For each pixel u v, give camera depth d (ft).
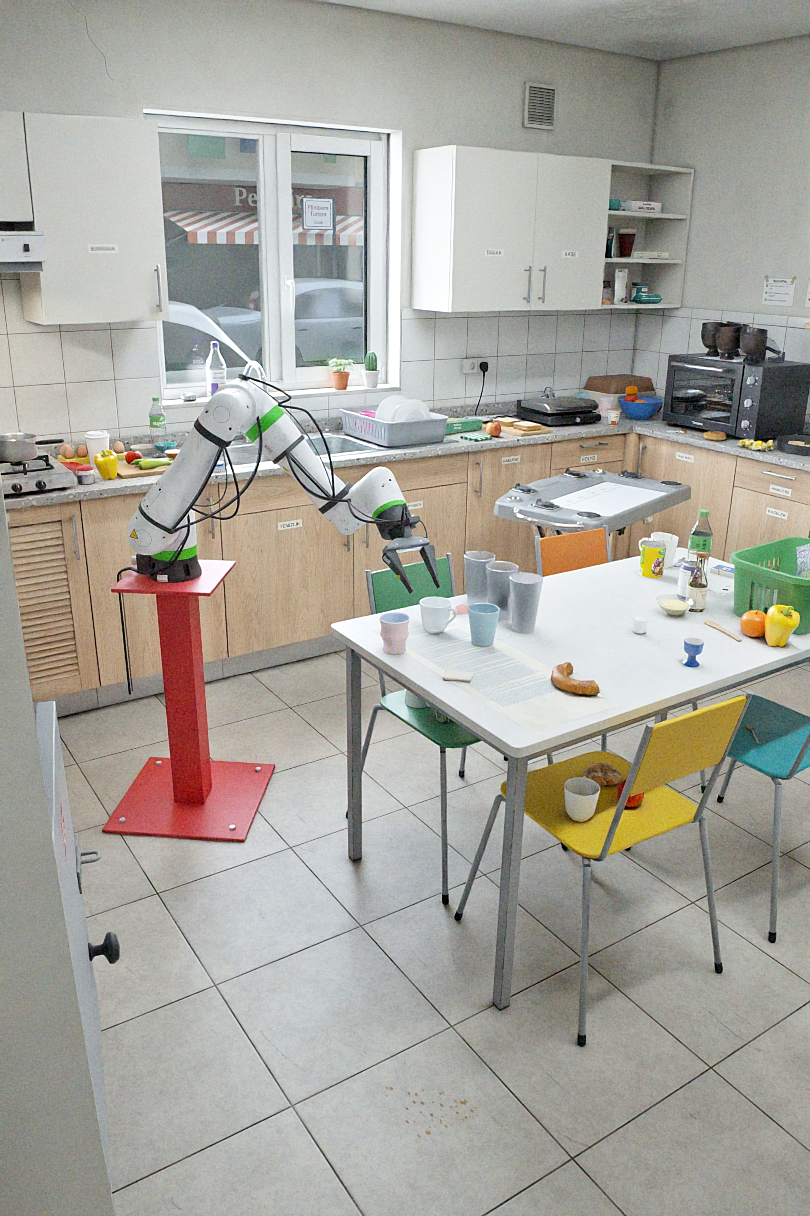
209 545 11.973
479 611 7.997
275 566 12.601
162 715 11.907
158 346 12.721
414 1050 6.931
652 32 13.815
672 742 6.386
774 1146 6.157
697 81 15.313
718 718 6.546
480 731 6.603
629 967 7.776
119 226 10.944
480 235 13.715
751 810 10.021
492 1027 7.151
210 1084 6.605
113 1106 6.405
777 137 14.313
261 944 7.989
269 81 12.413
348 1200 5.784
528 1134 6.254
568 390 16.987
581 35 14.148
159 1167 5.971
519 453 14.344
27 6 10.613
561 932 8.182
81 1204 2.457
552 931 8.193
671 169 15.425
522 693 7.071
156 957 7.811
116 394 12.581
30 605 10.974
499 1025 7.171
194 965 7.733
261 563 12.470
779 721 8.798
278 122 12.927
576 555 10.444
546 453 14.647
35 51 10.808
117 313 11.245
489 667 7.506
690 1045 6.988
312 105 12.836
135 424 12.850
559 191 14.244
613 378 16.714
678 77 15.609
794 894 8.685
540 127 14.894
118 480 11.267
